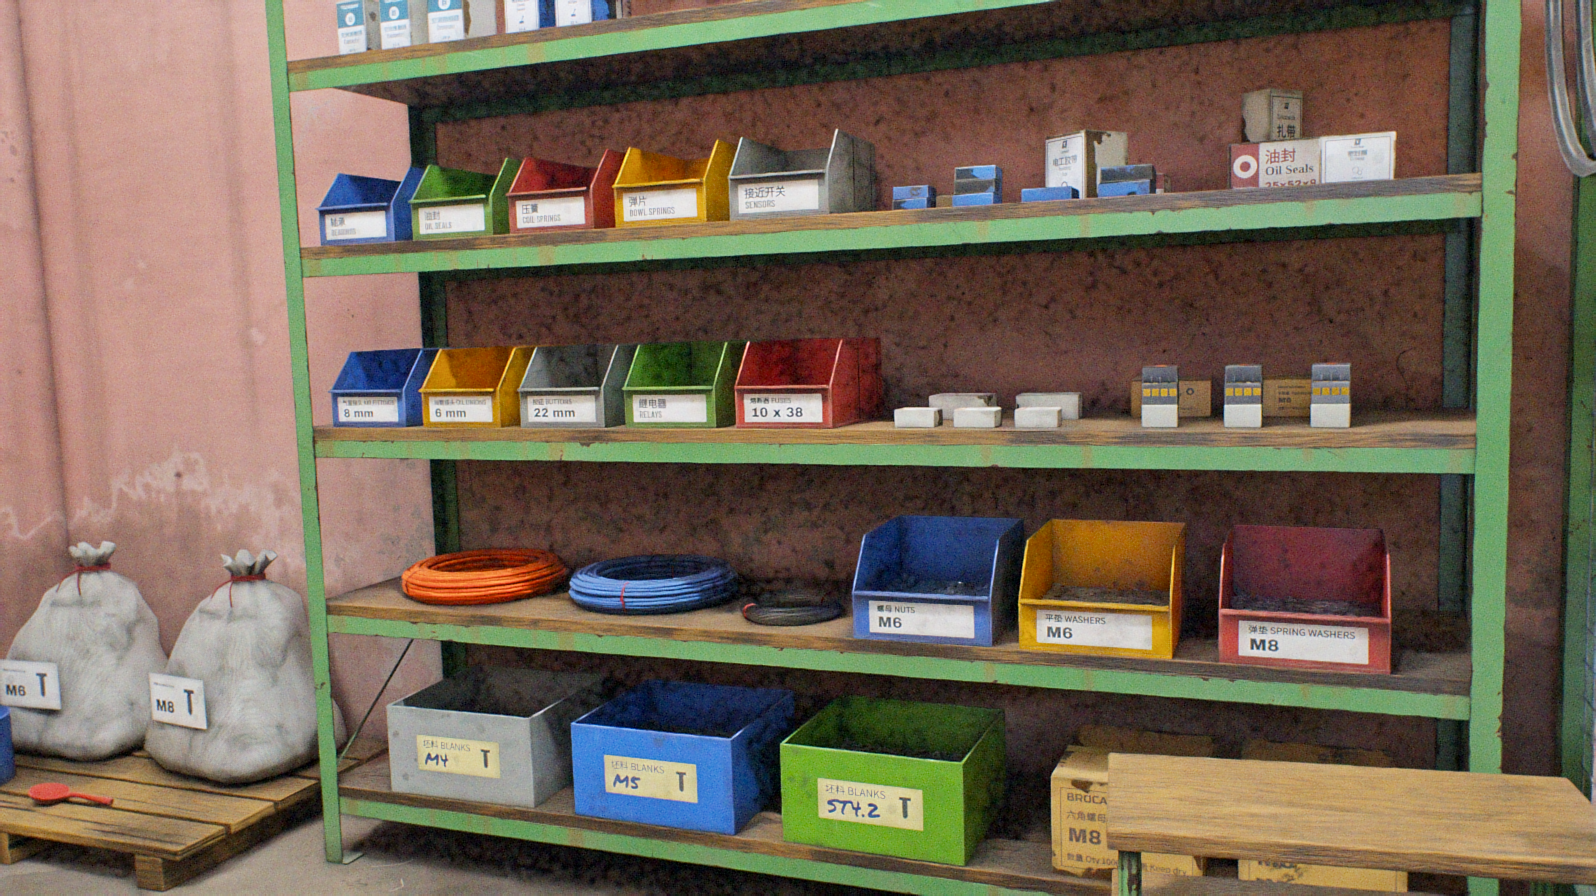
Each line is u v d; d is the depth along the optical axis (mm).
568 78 2181
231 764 2348
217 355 2682
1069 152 1748
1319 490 1920
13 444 2776
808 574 2241
